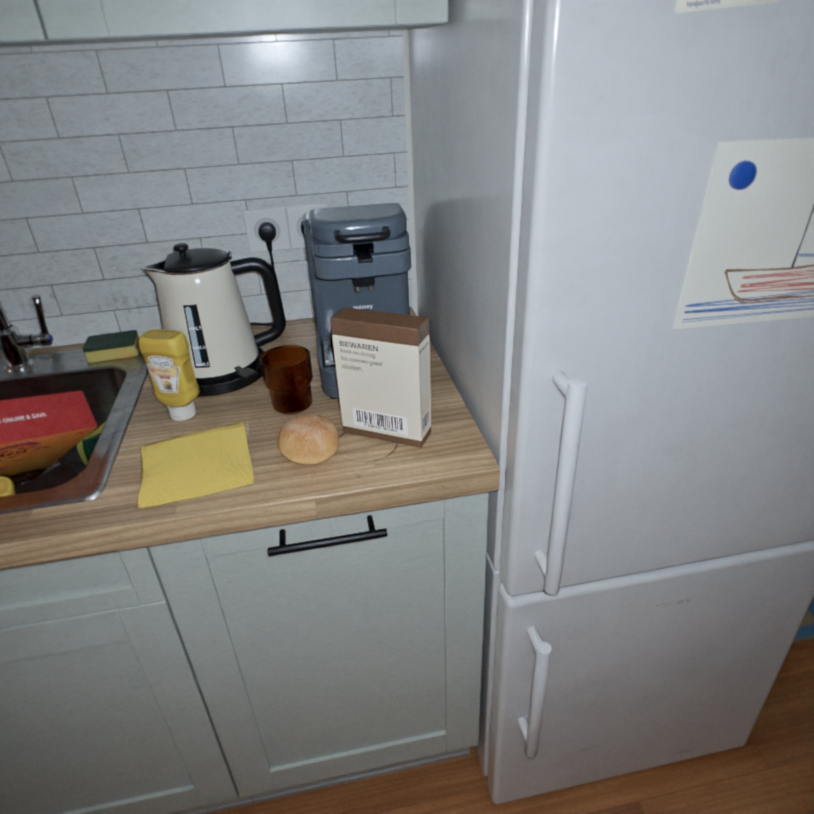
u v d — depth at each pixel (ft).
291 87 3.556
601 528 2.902
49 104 3.371
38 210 3.631
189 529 2.564
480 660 3.661
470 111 2.571
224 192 3.779
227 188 3.771
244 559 2.920
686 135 1.993
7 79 3.277
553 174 1.974
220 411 3.257
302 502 2.606
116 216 3.731
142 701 3.302
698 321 2.383
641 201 2.081
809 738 4.594
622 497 2.819
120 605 2.884
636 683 3.684
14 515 2.583
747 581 3.359
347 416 2.960
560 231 2.081
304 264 4.110
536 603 3.101
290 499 2.599
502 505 2.985
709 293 2.326
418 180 3.785
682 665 3.680
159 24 2.398
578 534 2.892
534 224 2.068
